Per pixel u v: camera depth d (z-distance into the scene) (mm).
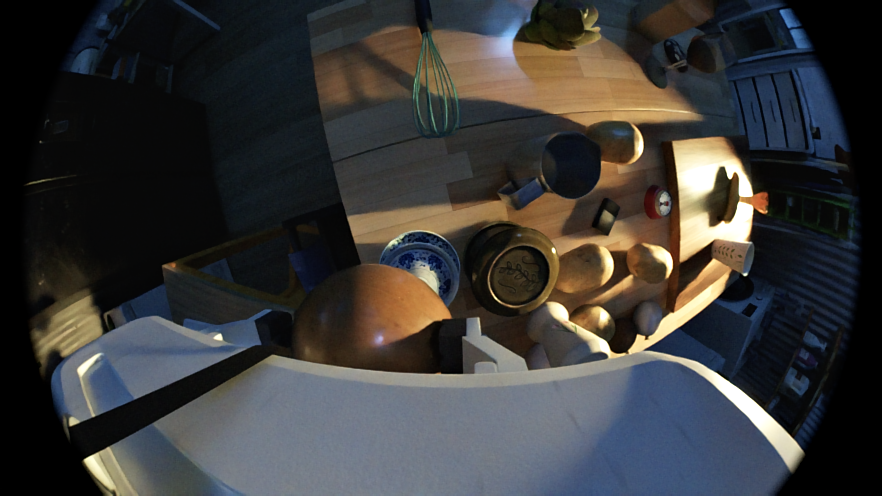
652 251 331
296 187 1179
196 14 580
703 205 349
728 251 319
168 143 695
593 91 322
